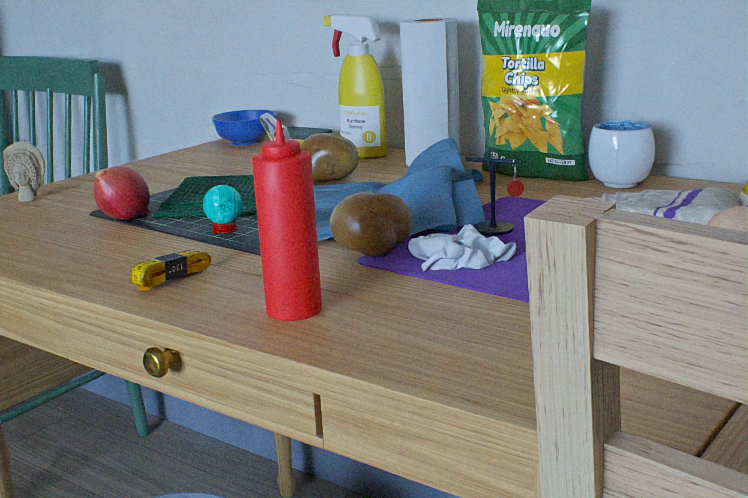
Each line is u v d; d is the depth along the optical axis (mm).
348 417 893
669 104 1360
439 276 1006
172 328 918
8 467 1405
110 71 2104
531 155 1383
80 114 2214
